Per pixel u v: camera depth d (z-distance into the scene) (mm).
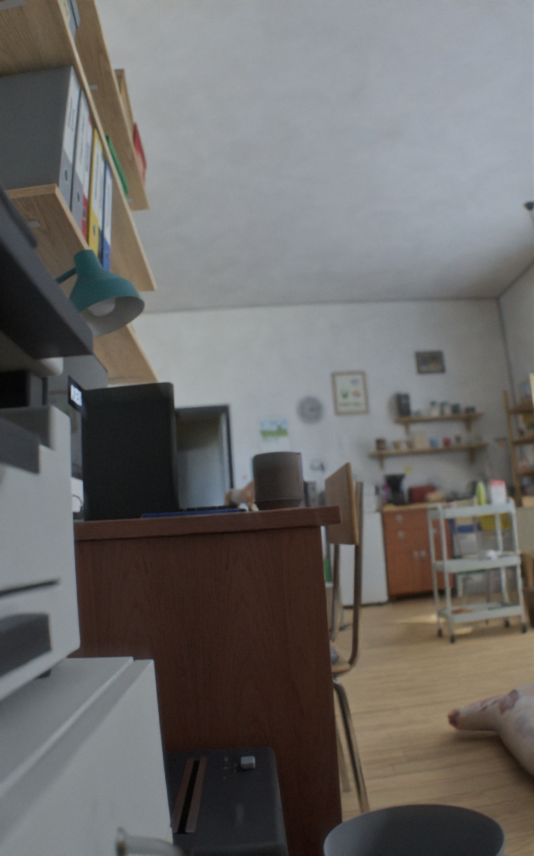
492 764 1523
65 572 462
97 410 1066
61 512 467
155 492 1035
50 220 1046
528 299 5768
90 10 1289
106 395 1069
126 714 393
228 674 857
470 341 6382
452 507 3500
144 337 6208
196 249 4954
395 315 6385
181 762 758
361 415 6184
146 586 872
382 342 6326
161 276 5413
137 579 873
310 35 2671
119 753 357
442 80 3033
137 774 399
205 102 3142
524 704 1528
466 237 5020
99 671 464
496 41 2690
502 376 6336
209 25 2551
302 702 855
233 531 884
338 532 1408
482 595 5327
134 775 389
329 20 2569
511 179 4088
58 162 1008
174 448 1057
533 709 1474
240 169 3852
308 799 829
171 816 585
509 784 1368
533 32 2593
